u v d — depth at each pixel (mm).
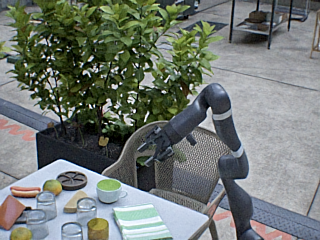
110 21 2693
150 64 2762
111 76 3082
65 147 3225
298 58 7130
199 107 1579
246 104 5193
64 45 2956
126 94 2873
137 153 2587
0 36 7525
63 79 3000
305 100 5417
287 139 4405
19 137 4159
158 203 1970
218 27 8808
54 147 3286
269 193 3506
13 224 1768
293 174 3788
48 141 3301
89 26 2859
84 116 3174
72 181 2046
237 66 6523
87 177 2133
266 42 7957
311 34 8847
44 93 3259
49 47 3106
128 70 2712
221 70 6307
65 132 3470
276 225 3101
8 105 4705
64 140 3360
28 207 1810
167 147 1599
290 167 3897
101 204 1939
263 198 3438
